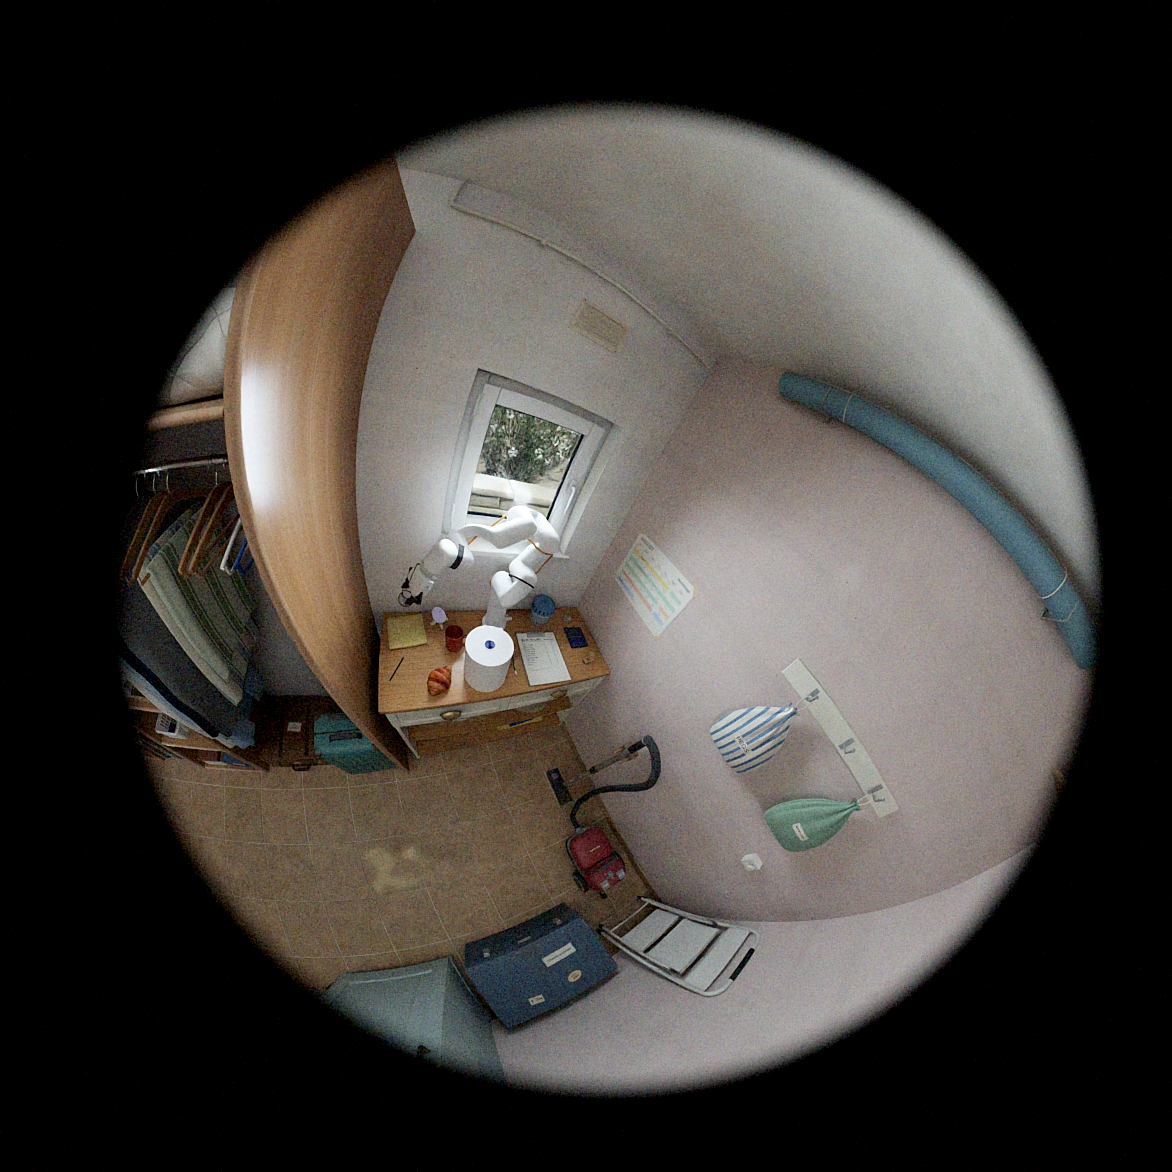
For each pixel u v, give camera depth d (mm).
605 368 667
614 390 745
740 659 797
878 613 450
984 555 186
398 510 678
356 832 600
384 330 275
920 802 236
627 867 1151
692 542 952
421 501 709
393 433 503
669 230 195
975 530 201
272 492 154
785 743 638
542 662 1165
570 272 364
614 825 1322
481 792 1200
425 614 1015
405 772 1005
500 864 906
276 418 109
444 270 229
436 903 554
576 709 1653
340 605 491
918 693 334
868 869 270
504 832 1072
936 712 279
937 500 284
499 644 888
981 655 190
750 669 766
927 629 332
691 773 922
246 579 361
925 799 227
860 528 481
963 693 221
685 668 980
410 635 892
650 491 1115
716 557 872
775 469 668
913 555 363
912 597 370
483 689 901
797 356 448
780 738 604
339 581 483
